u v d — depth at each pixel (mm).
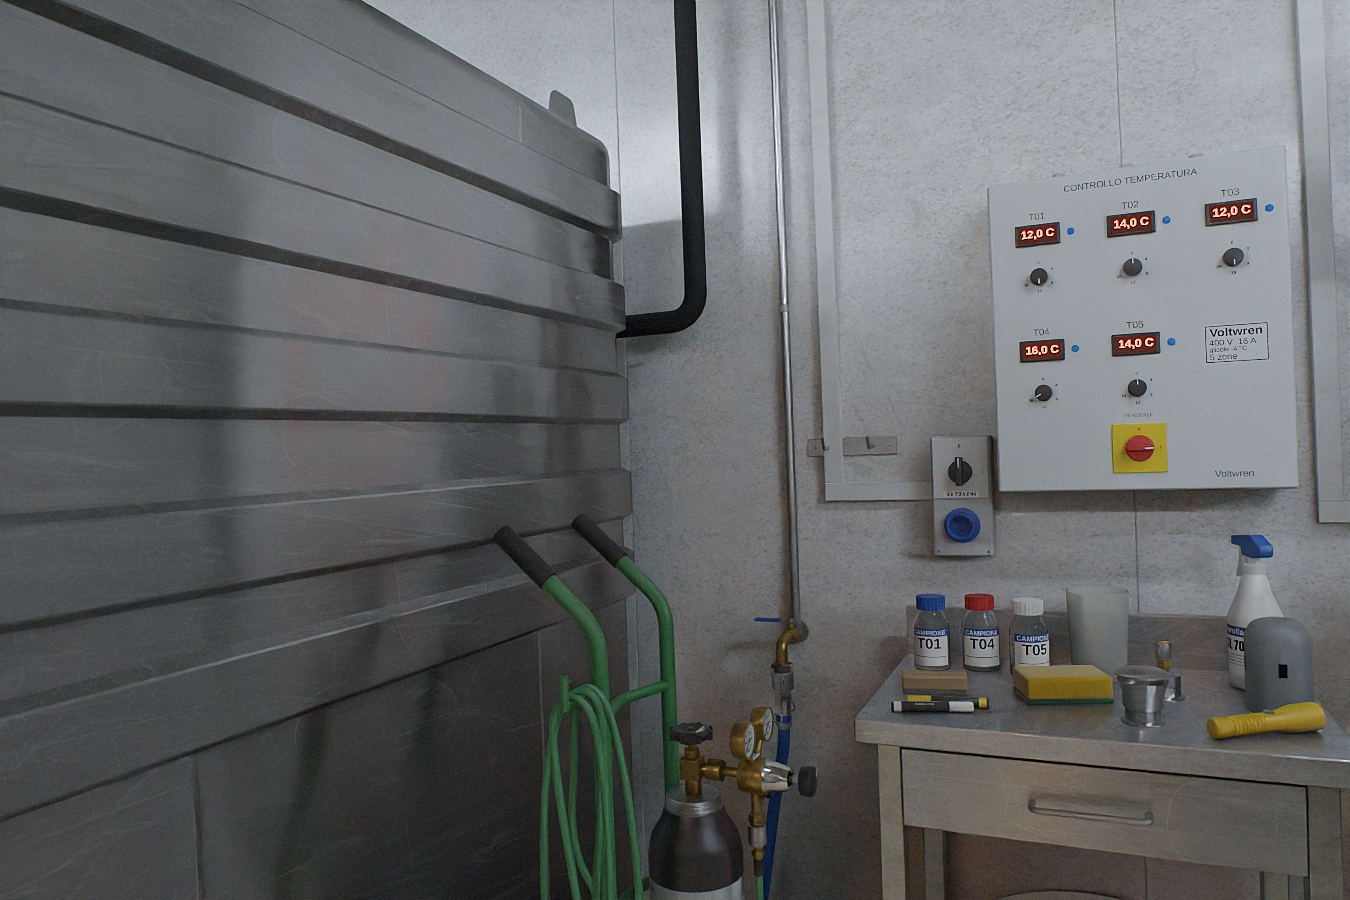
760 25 2122
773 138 2096
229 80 1060
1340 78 1657
